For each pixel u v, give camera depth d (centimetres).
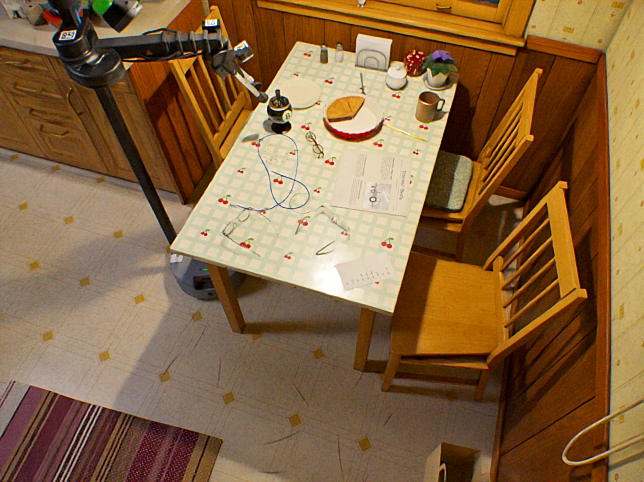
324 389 204.7
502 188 260.5
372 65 206.0
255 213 162.8
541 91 209.0
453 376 208.4
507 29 190.3
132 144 167.6
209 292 220.0
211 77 251.9
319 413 199.1
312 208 164.3
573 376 134.9
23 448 189.5
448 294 179.9
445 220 204.5
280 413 199.0
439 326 172.5
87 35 130.2
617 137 149.9
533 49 193.8
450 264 187.3
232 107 222.0
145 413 198.8
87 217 255.3
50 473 184.5
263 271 149.9
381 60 202.8
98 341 216.3
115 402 201.2
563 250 133.7
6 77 218.1
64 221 253.7
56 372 208.0
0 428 193.7
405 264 151.8
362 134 180.1
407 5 203.5
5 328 219.2
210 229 158.9
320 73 205.4
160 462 187.7
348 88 200.1
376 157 177.8
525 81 207.6
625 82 154.4
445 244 247.4
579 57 190.0
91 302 227.2
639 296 109.0
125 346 215.1
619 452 98.5
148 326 220.6
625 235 125.6
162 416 198.2
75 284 232.5
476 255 243.7
